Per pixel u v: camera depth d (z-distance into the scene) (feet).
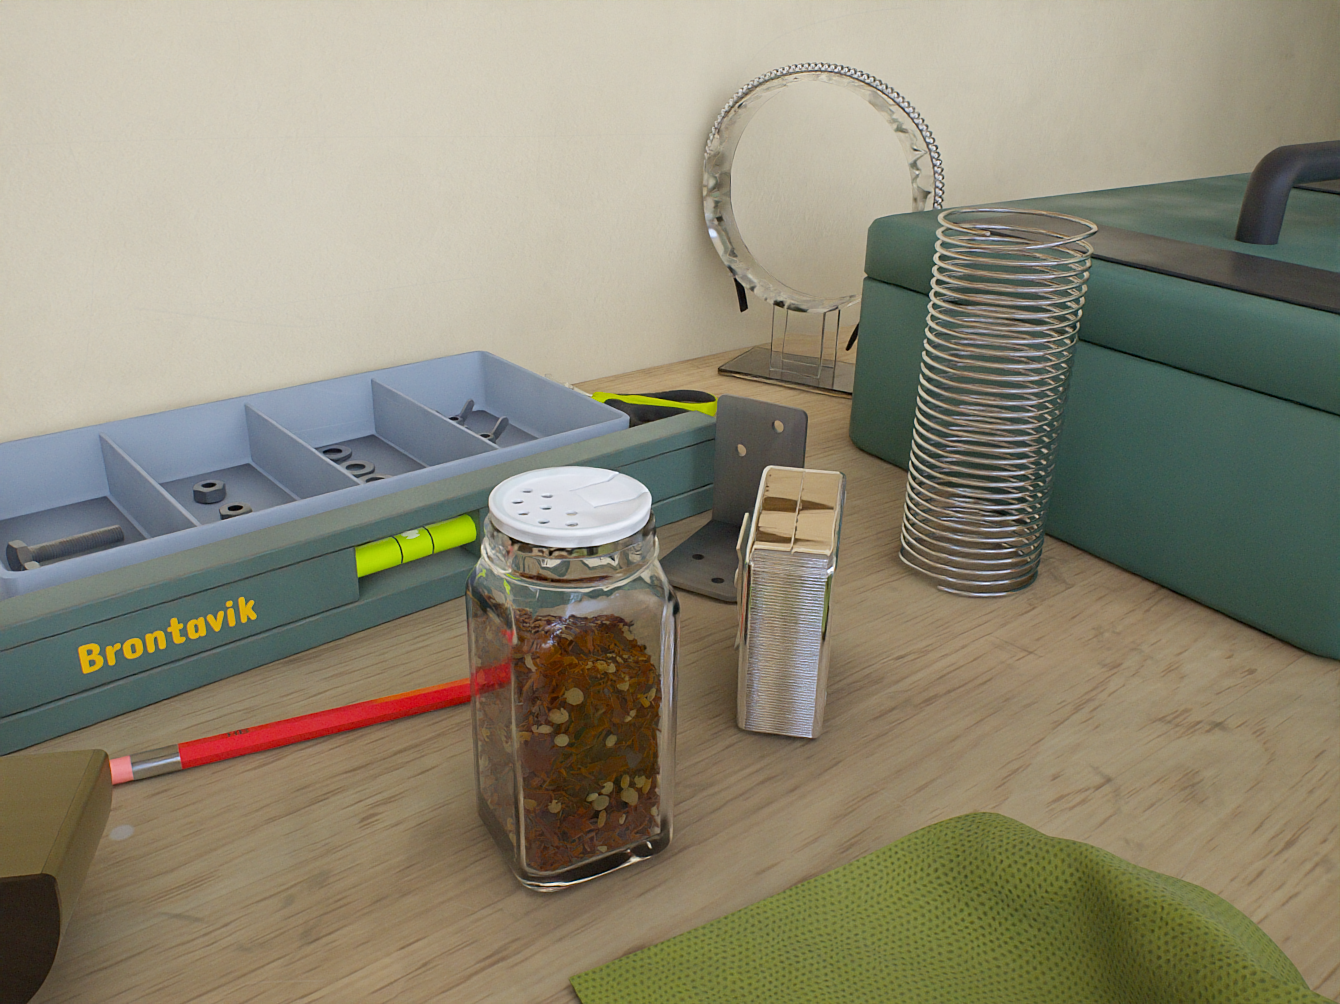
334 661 1.313
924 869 0.976
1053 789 1.135
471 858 1.026
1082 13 2.838
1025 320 1.601
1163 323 1.432
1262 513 1.379
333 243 1.865
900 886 0.974
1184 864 1.042
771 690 1.168
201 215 1.726
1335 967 0.936
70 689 1.165
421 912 0.965
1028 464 1.553
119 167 1.636
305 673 1.289
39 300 1.630
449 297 2.026
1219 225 1.820
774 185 2.406
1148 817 1.100
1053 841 0.909
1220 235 1.744
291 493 1.707
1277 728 1.239
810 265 2.548
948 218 1.816
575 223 2.136
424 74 1.865
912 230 1.746
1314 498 1.324
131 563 1.315
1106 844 1.064
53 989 0.883
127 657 1.193
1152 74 3.104
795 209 2.465
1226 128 3.427
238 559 1.239
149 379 1.758
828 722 1.228
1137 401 1.485
